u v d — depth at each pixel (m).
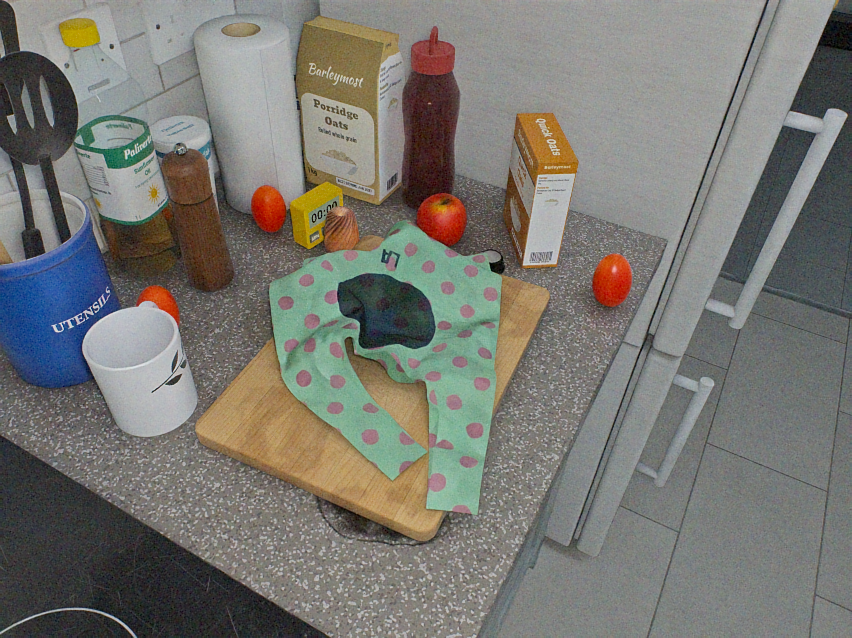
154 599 0.528
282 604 0.534
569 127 0.907
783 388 1.933
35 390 0.684
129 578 0.539
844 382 1.957
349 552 0.567
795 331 2.108
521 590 1.481
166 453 0.633
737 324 1.001
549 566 1.523
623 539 1.576
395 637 0.518
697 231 0.908
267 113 0.819
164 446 0.639
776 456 1.760
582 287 0.825
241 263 0.841
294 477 0.600
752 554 1.558
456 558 0.566
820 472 1.728
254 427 0.636
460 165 1.032
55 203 0.583
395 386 0.678
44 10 0.676
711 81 0.785
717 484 1.693
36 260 0.584
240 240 0.875
